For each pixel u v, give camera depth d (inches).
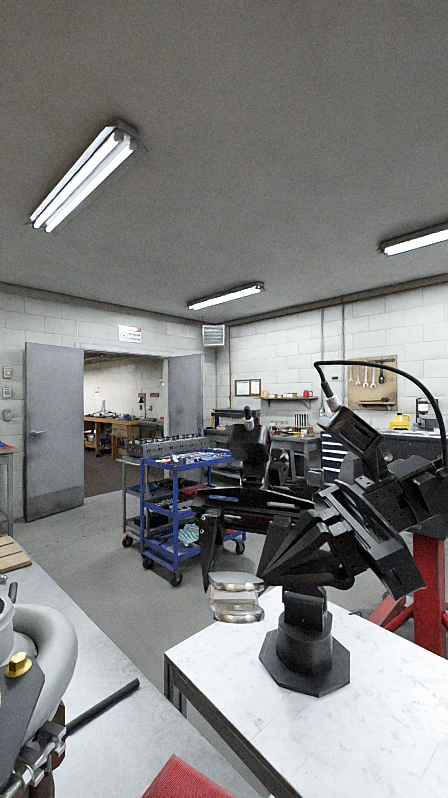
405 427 138.86
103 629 80.98
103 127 65.18
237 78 55.34
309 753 23.48
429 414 150.35
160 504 111.43
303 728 25.25
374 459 11.87
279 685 28.87
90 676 24.08
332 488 15.17
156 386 297.72
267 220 100.46
